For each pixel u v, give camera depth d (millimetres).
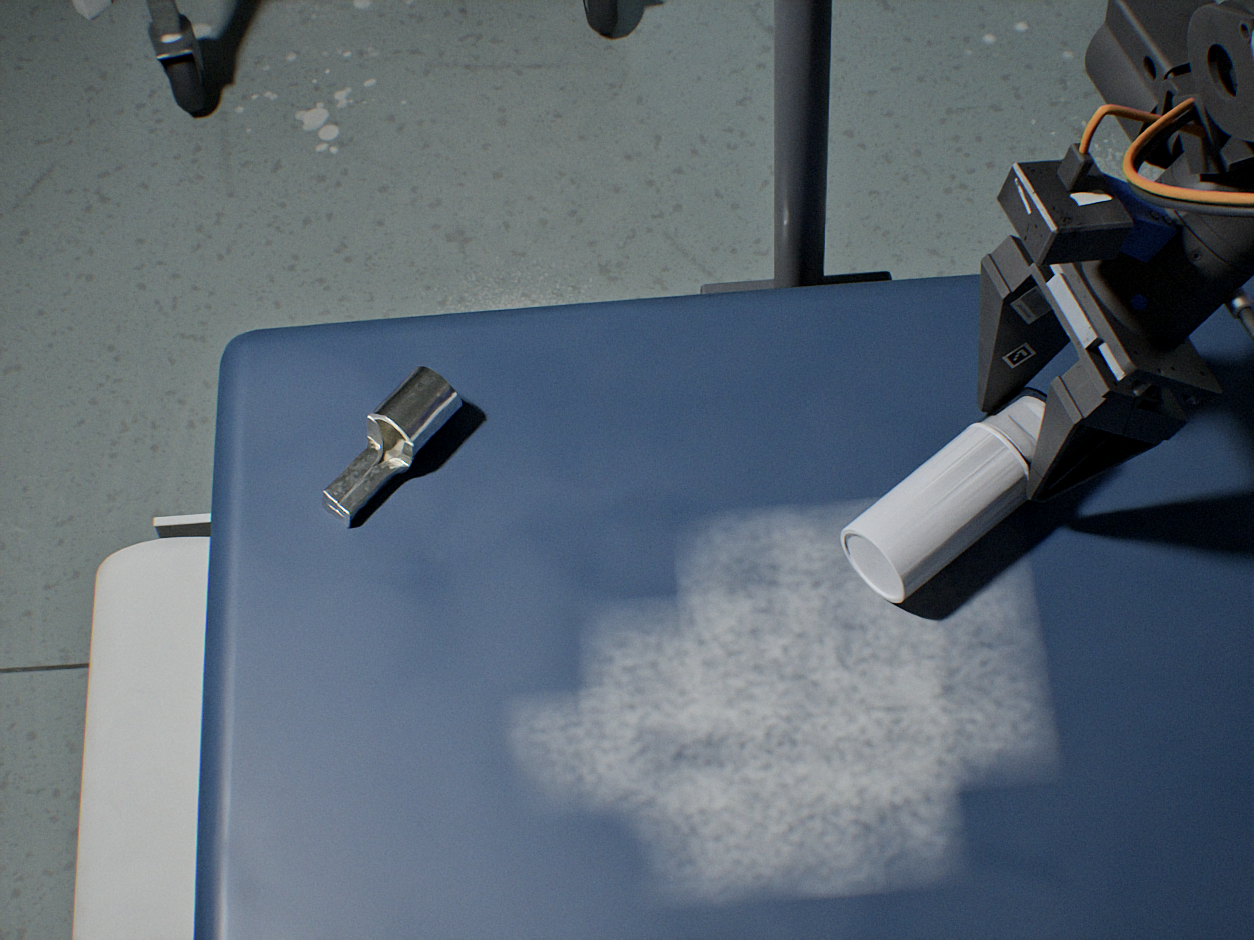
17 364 1991
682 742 1010
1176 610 1033
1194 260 933
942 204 2034
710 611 1046
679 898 969
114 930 1074
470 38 2179
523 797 999
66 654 1824
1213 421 1089
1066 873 965
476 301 2000
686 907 967
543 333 1139
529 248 2030
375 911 973
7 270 2052
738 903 966
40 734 1785
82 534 1888
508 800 999
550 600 1054
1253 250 927
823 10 1012
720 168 2070
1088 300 955
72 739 1781
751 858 978
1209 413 1092
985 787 990
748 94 2119
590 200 2057
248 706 1031
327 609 1058
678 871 976
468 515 1082
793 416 1104
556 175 2076
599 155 2087
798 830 984
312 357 1139
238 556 1077
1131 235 917
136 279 2036
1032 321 1018
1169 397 992
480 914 970
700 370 1122
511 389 1121
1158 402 971
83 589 1858
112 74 2182
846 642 1034
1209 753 992
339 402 1122
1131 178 800
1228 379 1102
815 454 1091
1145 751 995
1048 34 2145
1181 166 936
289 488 1096
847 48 2146
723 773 1001
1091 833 975
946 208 2031
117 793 1116
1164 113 944
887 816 985
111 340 1999
